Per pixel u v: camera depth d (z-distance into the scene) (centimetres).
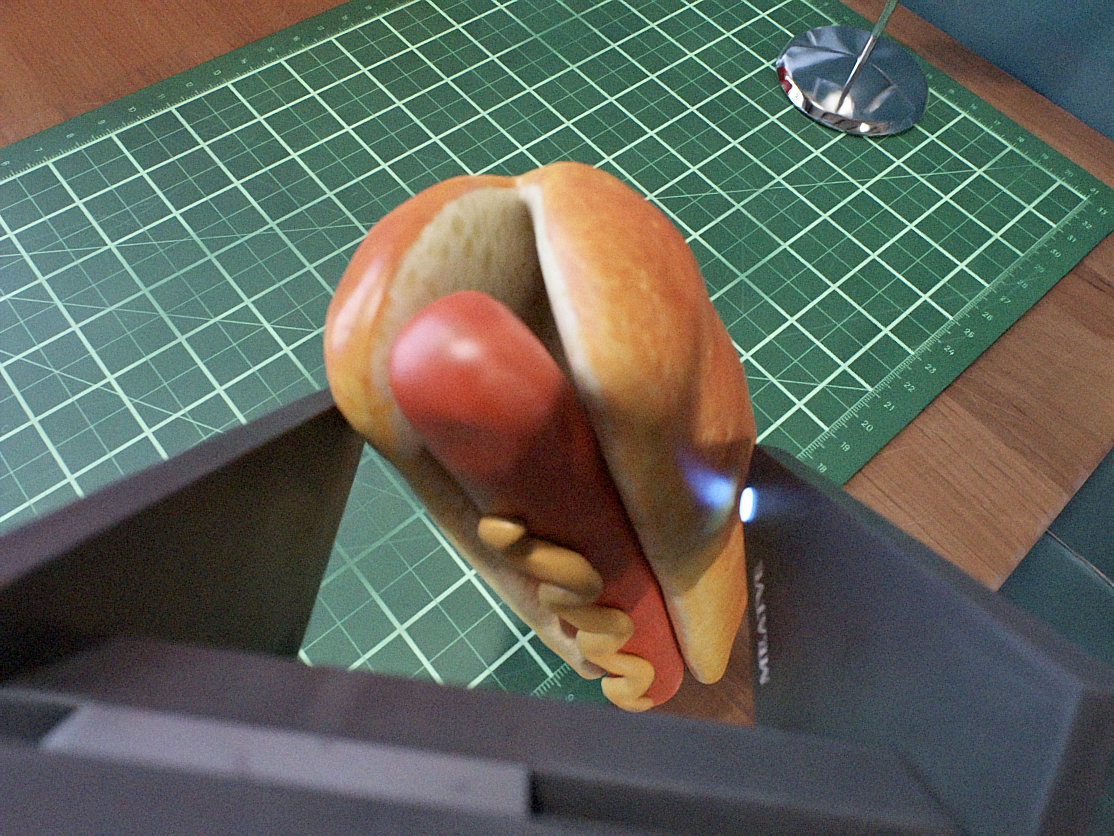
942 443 26.1
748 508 11.3
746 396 11.4
